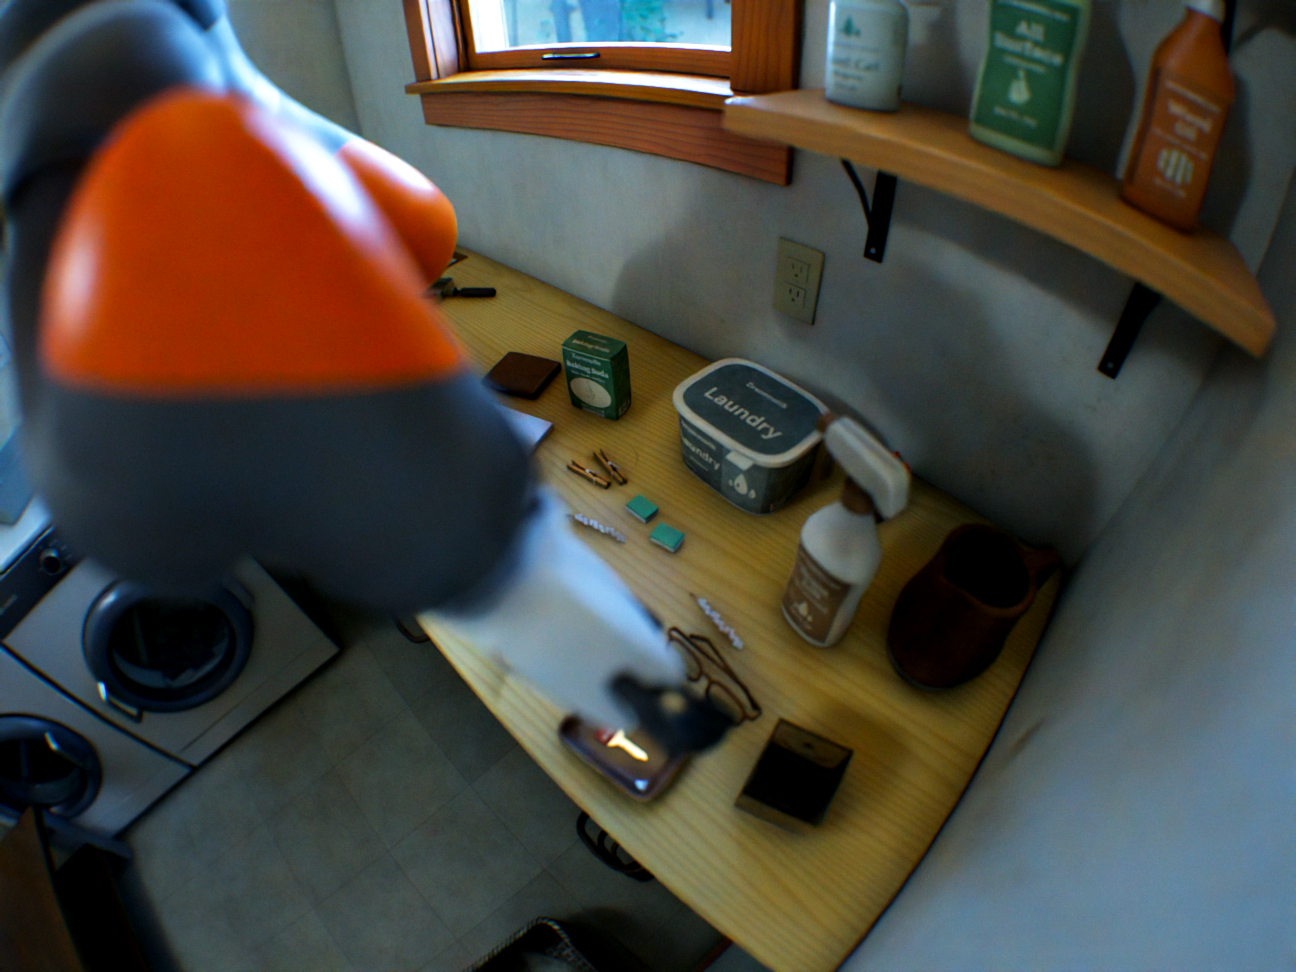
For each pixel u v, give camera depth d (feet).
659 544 2.295
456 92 3.161
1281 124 0.606
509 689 1.899
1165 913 0.338
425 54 3.095
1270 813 0.272
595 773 1.690
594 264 3.390
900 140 1.086
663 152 2.401
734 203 2.383
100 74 0.339
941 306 1.960
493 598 0.720
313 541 0.495
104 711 2.970
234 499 0.412
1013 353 1.831
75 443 0.323
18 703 2.186
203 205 0.319
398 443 0.505
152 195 0.291
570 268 3.595
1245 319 0.676
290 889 3.412
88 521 0.357
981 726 1.688
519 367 3.081
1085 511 1.906
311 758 4.317
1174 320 1.261
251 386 0.384
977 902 0.869
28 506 2.290
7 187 0.295
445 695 4.837
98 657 2.719
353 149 1.365
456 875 3.704
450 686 4.900
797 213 2.185
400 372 0.499
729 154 2.166
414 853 3.806
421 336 0.529
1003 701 1.739
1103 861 0.566
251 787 4.031
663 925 3.456
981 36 1.204
